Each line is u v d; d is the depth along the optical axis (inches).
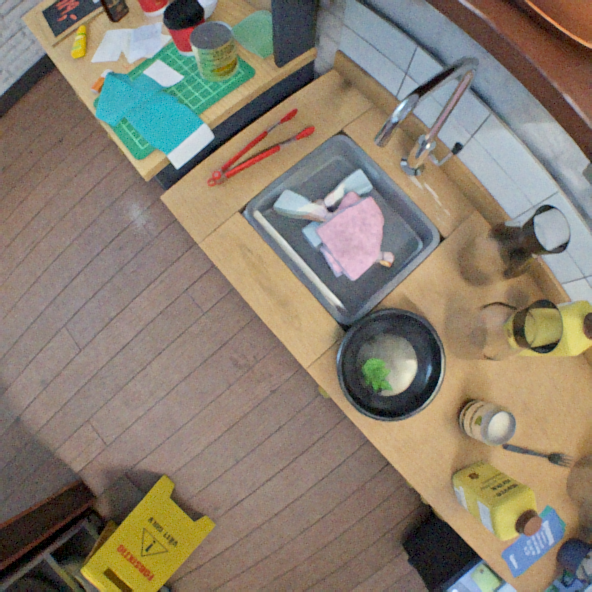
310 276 28.43
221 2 30.70
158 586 39.75
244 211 28.97
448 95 21.88
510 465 25.36
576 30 7.75
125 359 61.38
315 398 60.71
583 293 22.78
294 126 28.72
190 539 51.05
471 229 27.71
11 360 61.09
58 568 38.12
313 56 30.33
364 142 28.56
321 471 59.13
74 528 48.40
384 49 23.20
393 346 26.35
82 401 60.36
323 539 57.45
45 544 56.16
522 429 25.72
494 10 8.32
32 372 60.88
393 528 57.62
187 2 25.32
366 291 29.64
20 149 66.73
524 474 25.22
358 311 27.02
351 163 30.64
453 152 22.43
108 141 66.48
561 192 19.30
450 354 26.53
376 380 25.63
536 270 25.98
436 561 45.23
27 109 68.10
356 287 29.68
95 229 64.22
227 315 62.36
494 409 22.04
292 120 28.79
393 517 57.92
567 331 19.29
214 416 60.28
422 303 27.00
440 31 18.69
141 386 60.83
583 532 24.17
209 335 61.95
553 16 7.82
